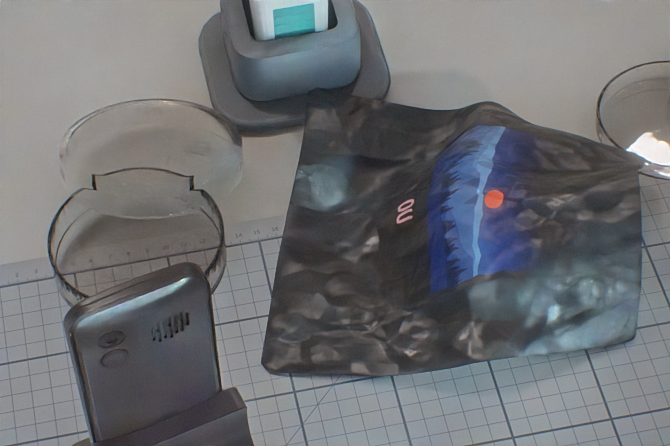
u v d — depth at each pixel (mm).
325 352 914
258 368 917
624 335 915
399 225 948
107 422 808
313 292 935
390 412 898
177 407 821
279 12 995
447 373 911
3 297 950
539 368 912
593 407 896
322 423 895
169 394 810
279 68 1005
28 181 1004
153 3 1090
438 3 1083
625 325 913
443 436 888
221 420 831
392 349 911
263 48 1001
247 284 951
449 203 931
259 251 964
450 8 1080
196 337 789
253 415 899
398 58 1055
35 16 1086
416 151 1003
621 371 909
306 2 994
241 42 1004
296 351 916
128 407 804
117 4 1091
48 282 956
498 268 899
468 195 925
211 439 843
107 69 1057
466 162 941
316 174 979
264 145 1016
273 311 935
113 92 1045
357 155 991
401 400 902
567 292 902
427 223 936
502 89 1037
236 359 921
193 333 785
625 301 909
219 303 943
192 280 760
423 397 903
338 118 1002
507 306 896
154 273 758
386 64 1041
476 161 937
